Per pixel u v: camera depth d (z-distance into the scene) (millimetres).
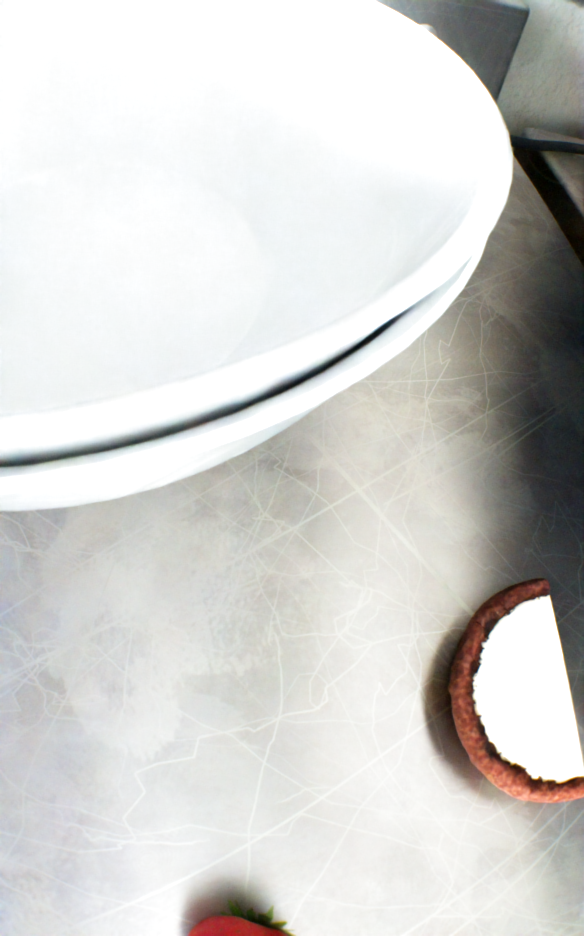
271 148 183
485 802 137
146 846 123
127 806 127
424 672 152
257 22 170
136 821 126
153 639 147
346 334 80
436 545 170
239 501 168
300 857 126
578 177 284
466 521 175
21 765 127
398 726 145
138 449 81
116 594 151
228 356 160
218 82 185
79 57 179
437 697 149
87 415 69
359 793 136
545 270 236
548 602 152
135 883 118
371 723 144
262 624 153
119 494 105
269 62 176
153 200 190
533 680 141
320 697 146
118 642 146
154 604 152
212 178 193
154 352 160
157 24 176
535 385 204
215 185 193
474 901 124
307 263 165
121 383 154
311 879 124
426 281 86
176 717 139
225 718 141
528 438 192
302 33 166
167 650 147
